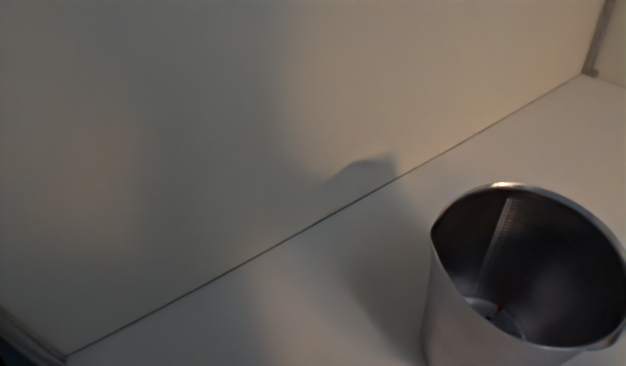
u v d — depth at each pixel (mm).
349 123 407
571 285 265
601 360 299
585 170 530
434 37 417
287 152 372
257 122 329
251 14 270
